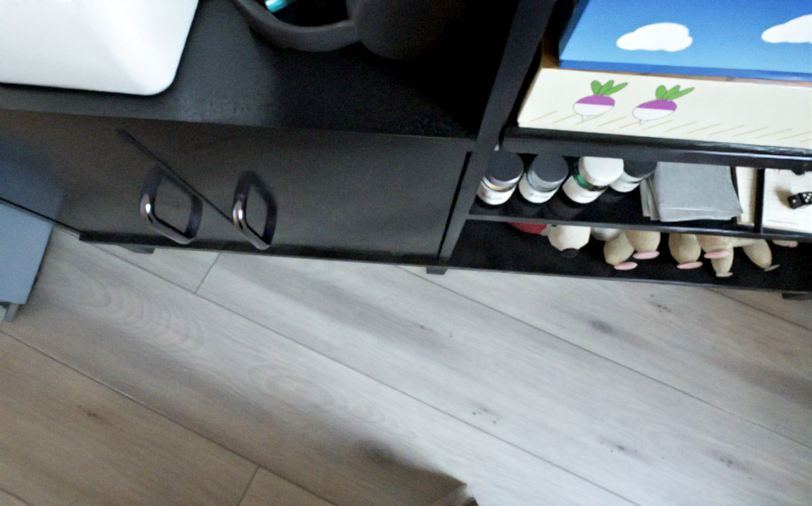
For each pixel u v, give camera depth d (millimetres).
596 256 594
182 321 673
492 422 630
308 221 467
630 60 192
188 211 464
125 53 240
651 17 169
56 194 442
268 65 285
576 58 193
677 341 667
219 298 685
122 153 335
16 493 600
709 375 652
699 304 685
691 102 219
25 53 243
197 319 674
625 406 638
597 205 439
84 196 441
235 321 674
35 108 274
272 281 693
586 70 204
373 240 521
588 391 644
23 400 637
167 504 596
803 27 169
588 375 651
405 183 351
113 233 581
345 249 573
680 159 265
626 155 265
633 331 671
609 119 239
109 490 601
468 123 272
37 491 601
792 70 192
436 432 626
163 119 272
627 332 671
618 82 209
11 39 233
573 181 411
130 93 278
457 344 664
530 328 672
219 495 600
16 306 646
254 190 390
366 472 610
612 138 258
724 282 584
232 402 637
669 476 610
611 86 212
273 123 271
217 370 651
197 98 277
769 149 256
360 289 690
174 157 335
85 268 699
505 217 438
